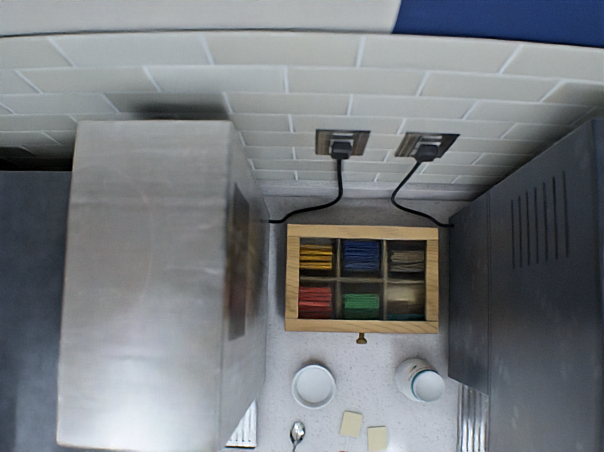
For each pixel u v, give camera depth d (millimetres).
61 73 621
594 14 471
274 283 1212
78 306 590
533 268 724
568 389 599
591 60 547
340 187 1072
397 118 760
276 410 1172
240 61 592
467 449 1153
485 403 1167
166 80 644
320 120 776
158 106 731
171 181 609
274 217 1233
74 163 614
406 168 1022
